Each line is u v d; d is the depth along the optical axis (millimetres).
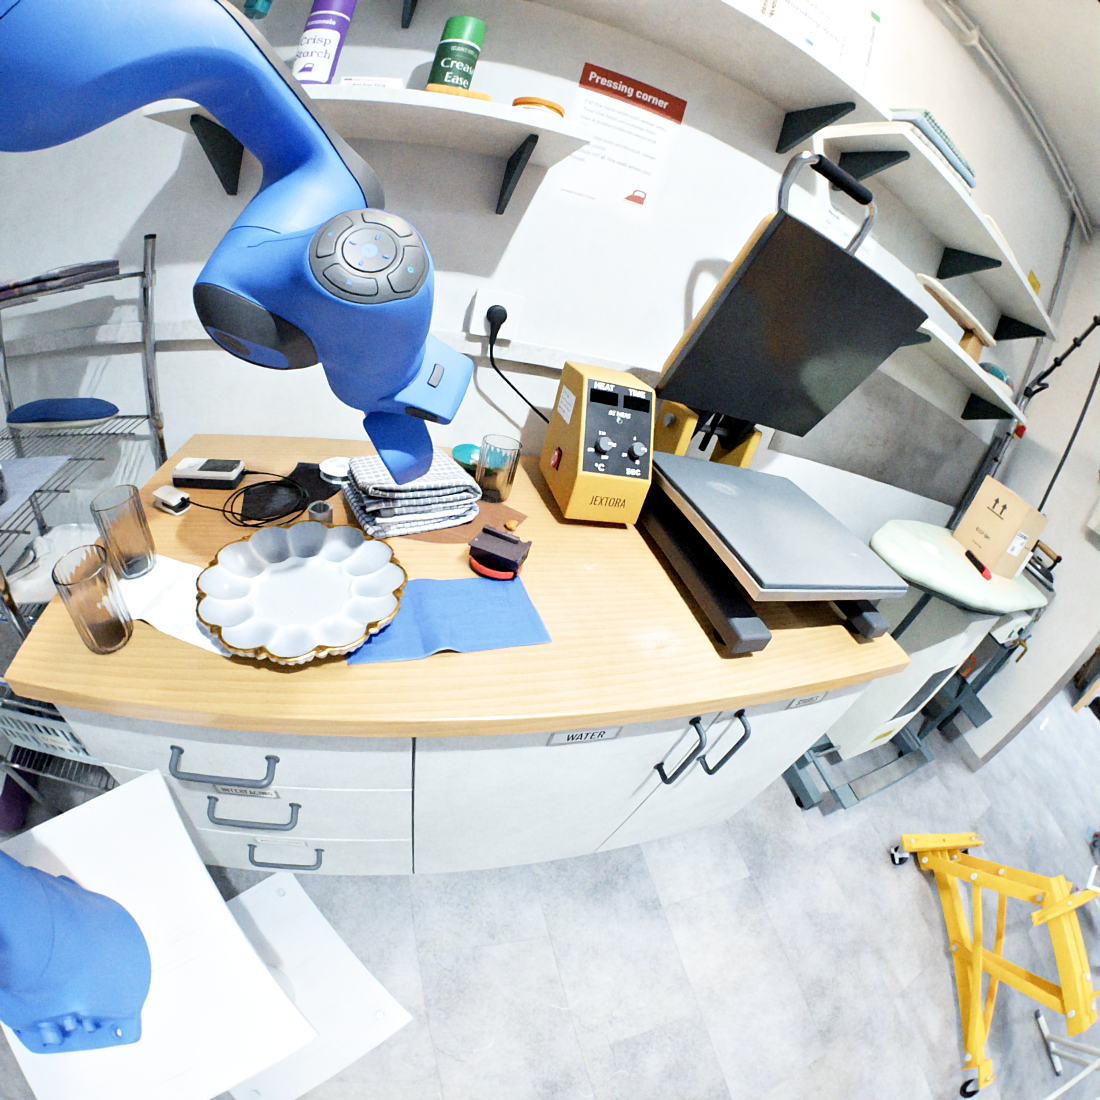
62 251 421
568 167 620
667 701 481
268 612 433
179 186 458
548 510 777
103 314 537
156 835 309
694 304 829
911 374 1035
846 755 1285
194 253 547
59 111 50
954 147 439
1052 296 902
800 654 601
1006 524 900
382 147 536
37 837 228
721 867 1031
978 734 1440
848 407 1063
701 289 810
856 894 954
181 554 476
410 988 658
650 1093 505
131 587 406
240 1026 196
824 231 748
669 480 700
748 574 522
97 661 319
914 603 1114
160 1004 176
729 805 957
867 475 1241
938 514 1494
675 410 841
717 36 387
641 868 1009
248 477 655
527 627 529
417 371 344
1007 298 793
